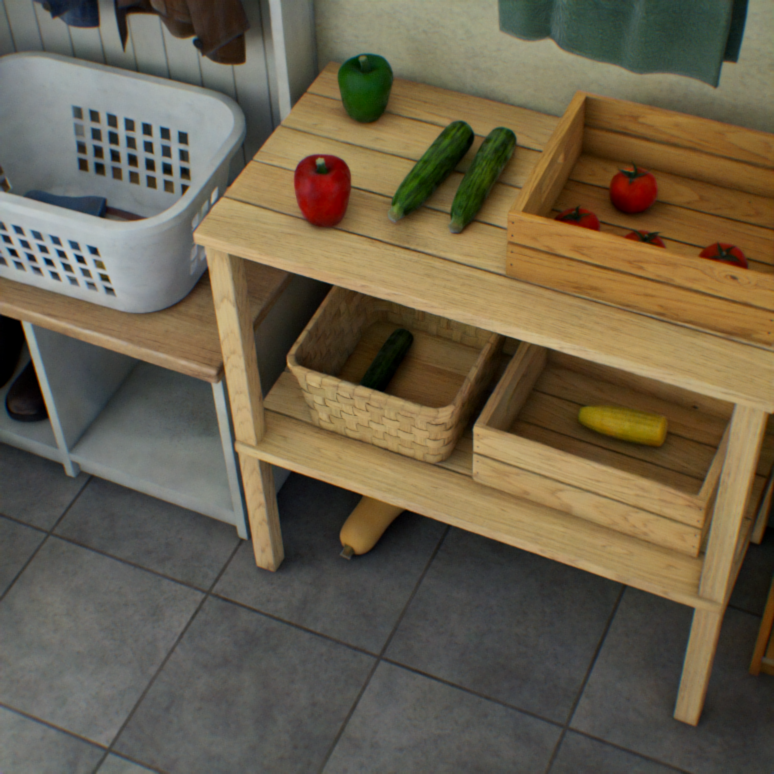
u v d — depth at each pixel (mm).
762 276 1836
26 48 2644
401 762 2391
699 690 2342
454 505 2308
